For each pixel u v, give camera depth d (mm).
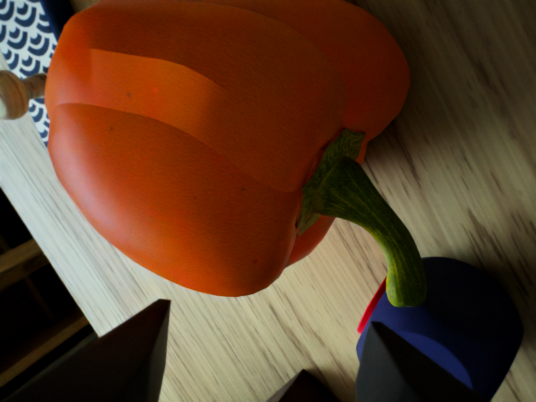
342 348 205
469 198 153
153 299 259
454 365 132
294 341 218
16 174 278
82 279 287
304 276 200
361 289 188
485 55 135
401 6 141
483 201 151
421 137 153
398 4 141
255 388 245
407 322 137
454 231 160
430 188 158
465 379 132
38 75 211
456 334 132
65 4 202
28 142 260
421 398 51
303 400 210
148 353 53
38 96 211
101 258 269
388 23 145
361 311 192
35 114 227
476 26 134
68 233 275
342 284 192
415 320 136
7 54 220
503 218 150
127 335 56
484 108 141
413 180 160
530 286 154
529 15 127
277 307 215
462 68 139
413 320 136
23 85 199
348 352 204
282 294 210
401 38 145
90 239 267
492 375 133
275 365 231
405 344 64
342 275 190
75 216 265
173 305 252
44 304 1738
